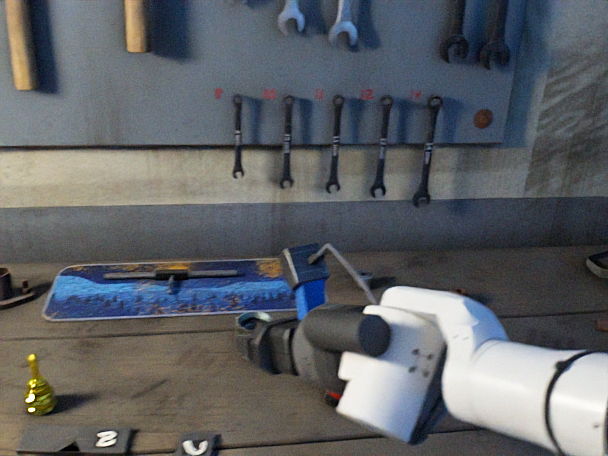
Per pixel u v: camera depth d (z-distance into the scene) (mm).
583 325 937
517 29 987
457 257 1117
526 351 435
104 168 1012
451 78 1007
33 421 713
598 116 1094
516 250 1151
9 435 690
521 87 1051
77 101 941
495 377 432
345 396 527
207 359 829
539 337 905
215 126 987
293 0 904
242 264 1058
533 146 1102
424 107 1021
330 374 574
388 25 956
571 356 402
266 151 1037
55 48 904
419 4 949
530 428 409
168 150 1013
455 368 459
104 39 908
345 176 1077
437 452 698
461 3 938
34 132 952
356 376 527
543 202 1155
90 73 926
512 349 443
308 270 662
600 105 1086
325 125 1011
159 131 978
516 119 1075
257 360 676
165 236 1078
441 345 535
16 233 1038
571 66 1047
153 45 921
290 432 717
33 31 889
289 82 973
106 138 971
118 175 1020
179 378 793
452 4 956
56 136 959
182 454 673
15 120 940
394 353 517
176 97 959
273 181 1062
